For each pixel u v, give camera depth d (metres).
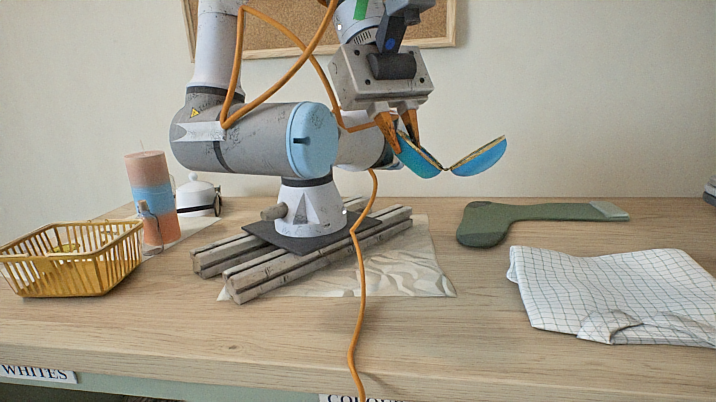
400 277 0.631
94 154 1.143
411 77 0.462
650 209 0.850
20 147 1.178
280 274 0.625
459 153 0.970
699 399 0.387
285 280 0.627
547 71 0.881
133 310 0.582
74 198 1.203
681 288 0.535
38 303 0.615
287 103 0.402
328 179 0.692
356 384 0.433
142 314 0.571
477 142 0.954
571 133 0.913
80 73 1.071
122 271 0.694
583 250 0.687
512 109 0.918
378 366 0.447
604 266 0.597
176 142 0.434
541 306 0.512
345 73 0.436
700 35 0.814
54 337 0.530
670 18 0.813
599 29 0.840
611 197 0.935
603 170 0.927
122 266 0.711
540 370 0.428
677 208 0.848
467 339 0.482
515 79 0.897
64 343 0.517
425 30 0.885
